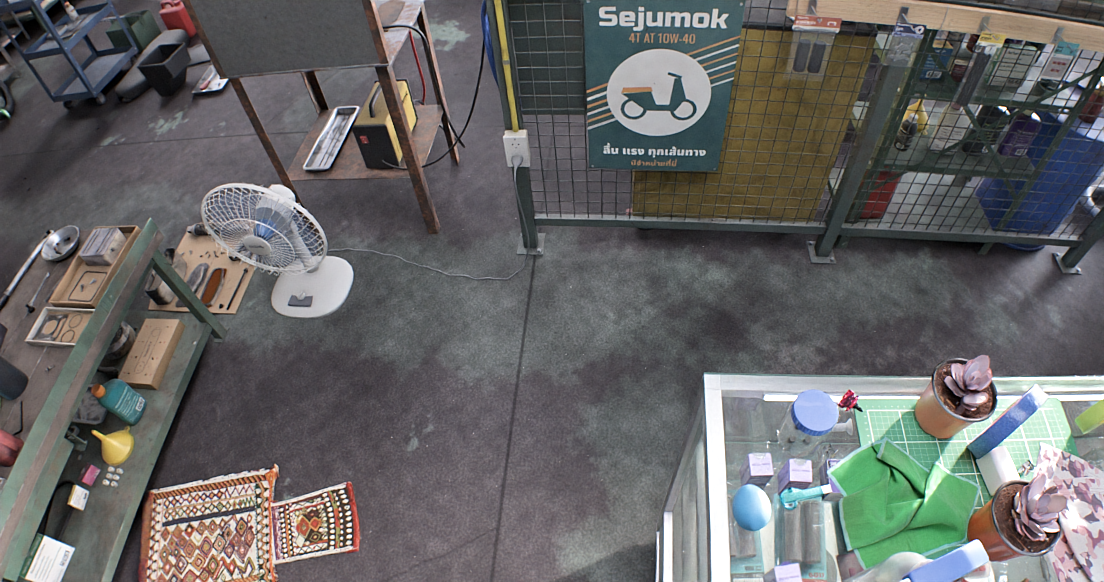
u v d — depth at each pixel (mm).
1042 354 1849
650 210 2153
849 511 704
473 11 3507
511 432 1834
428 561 1601
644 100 1692
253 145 2836
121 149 2953
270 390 1968
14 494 1171
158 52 3176
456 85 3004
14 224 2654
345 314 2150
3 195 2829
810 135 1807
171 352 1928
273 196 1904
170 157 2851
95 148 2994
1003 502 625
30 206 2733
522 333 2055
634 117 1745
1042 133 1811
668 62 1584
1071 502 680
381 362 2015
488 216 2406
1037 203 1958
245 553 1611
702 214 2091
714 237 2268
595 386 1915
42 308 1548
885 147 1793
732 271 2163
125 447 1693
